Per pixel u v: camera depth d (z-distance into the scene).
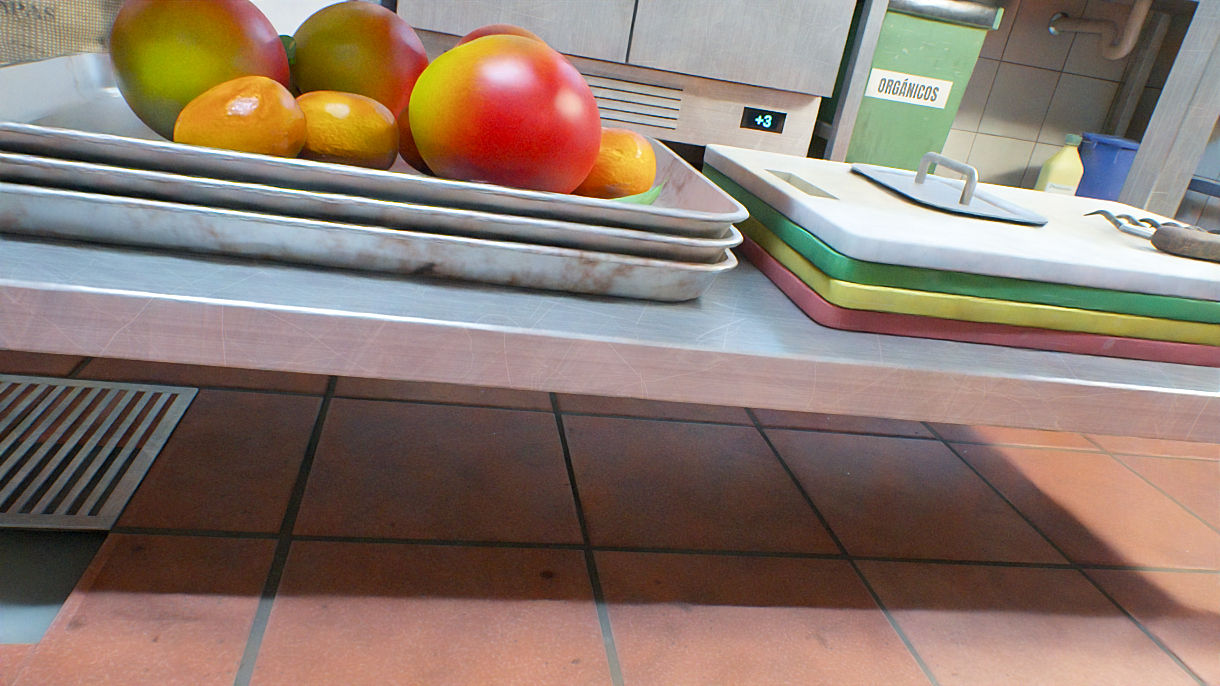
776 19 1.659
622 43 1.629
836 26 1.684
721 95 1.752
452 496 0.622
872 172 0.702
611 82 1.704
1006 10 2.315
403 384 0.780
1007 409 0.486
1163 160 0.837
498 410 0.762
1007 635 0.580
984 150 2.473
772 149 1.817
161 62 0.452
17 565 0.503
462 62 0.438
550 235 0.454
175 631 0.458
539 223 0.442
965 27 1.822
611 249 0.464
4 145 0.394
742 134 1.793
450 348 0.413
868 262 0.484
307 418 0.693
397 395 0.758
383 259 0.447
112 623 0.456
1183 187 0.850
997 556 0.674
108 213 0.413
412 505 0.604
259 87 0.417
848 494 0.726
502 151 0.436
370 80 0.558
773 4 1.646
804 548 0.637
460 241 0.439
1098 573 0.675
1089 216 0.708
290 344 0.399
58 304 0.374
